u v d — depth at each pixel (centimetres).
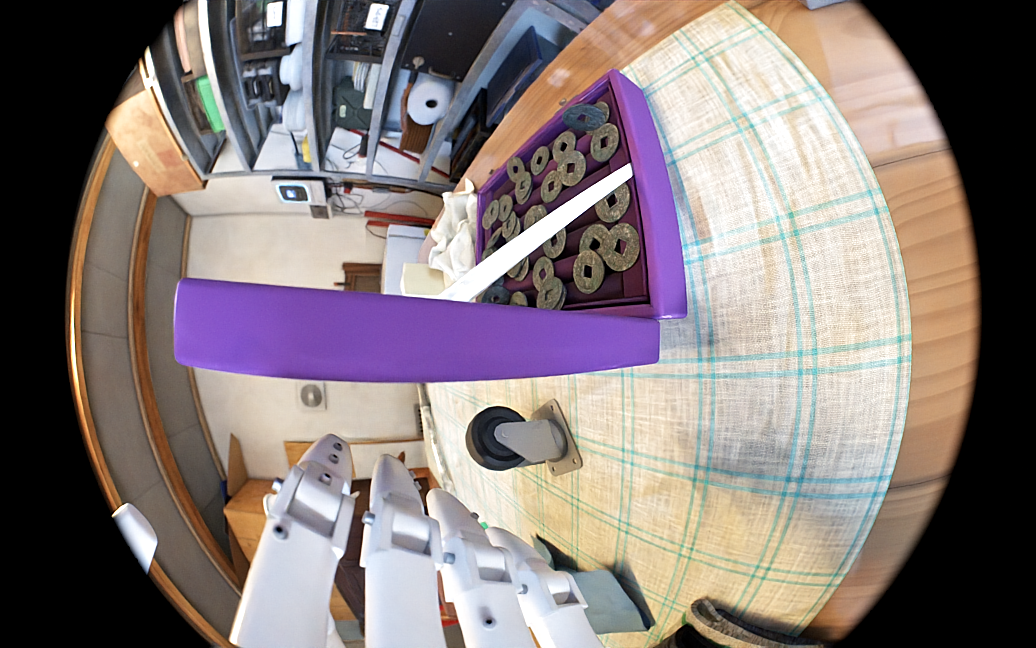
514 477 25.7
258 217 148.1
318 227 181.6
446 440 48.8
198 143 38.4
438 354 5.3
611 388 15.7
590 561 15.2
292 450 143.2
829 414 5.1
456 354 5.5
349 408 180.1
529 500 23.1
